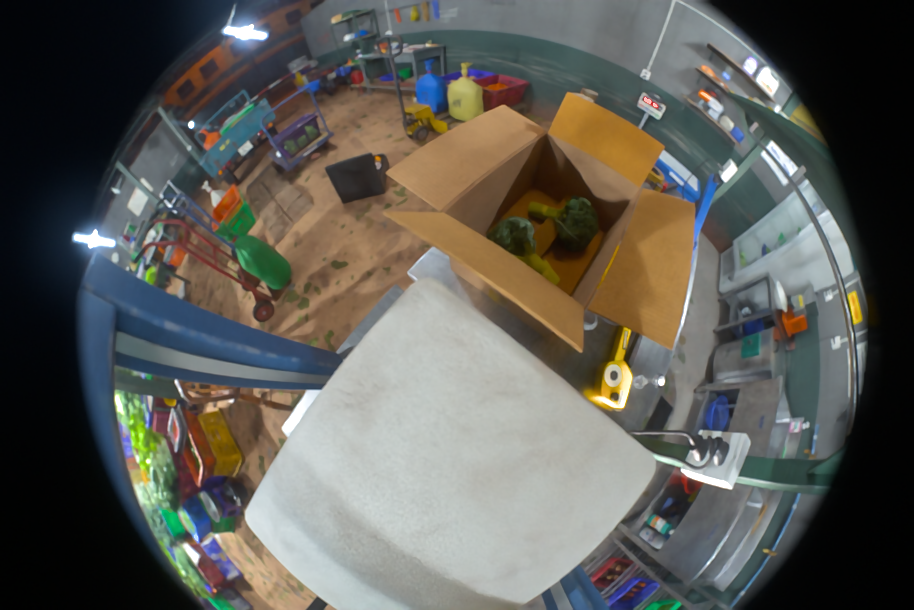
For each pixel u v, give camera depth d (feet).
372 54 5.283
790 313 1.716
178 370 0.329
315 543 0.467
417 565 0.475
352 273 4.824
